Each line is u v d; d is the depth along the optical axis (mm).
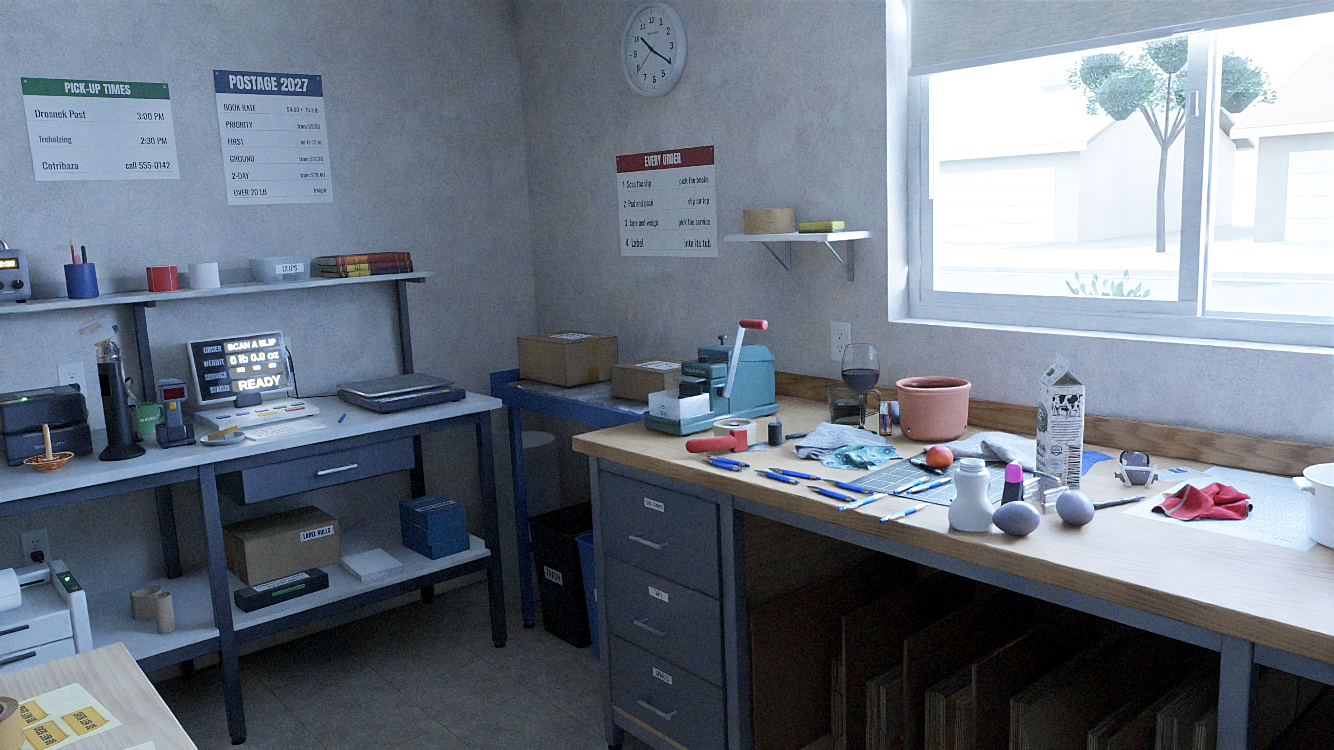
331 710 3009
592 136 3618
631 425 2684
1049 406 1907
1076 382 1905
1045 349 2354
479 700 3030
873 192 2678
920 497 1922
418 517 3279
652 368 3028
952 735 2009
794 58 2827
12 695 1356
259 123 3297
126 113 3040
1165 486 1931
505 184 3932
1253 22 1961
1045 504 1790
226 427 2931
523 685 3114
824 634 2428
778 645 2320
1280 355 1966
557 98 3755
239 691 2820
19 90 2859
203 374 3056
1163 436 2137
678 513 2330
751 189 3031
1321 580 1448
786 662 2344
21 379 2931
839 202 2774
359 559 3227
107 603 3002
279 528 3173
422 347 3765
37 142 2897
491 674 3198
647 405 2973
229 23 3209
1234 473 1995
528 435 3916
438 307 3793
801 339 2958
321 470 2934
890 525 1806
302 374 3476
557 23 3688
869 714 2119
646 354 3551
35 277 2929
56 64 2912
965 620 2216
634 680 2572
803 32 2788
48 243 2942
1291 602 1377
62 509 3033
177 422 2783
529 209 4014
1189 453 2099
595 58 3540
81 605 2590
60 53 2915
